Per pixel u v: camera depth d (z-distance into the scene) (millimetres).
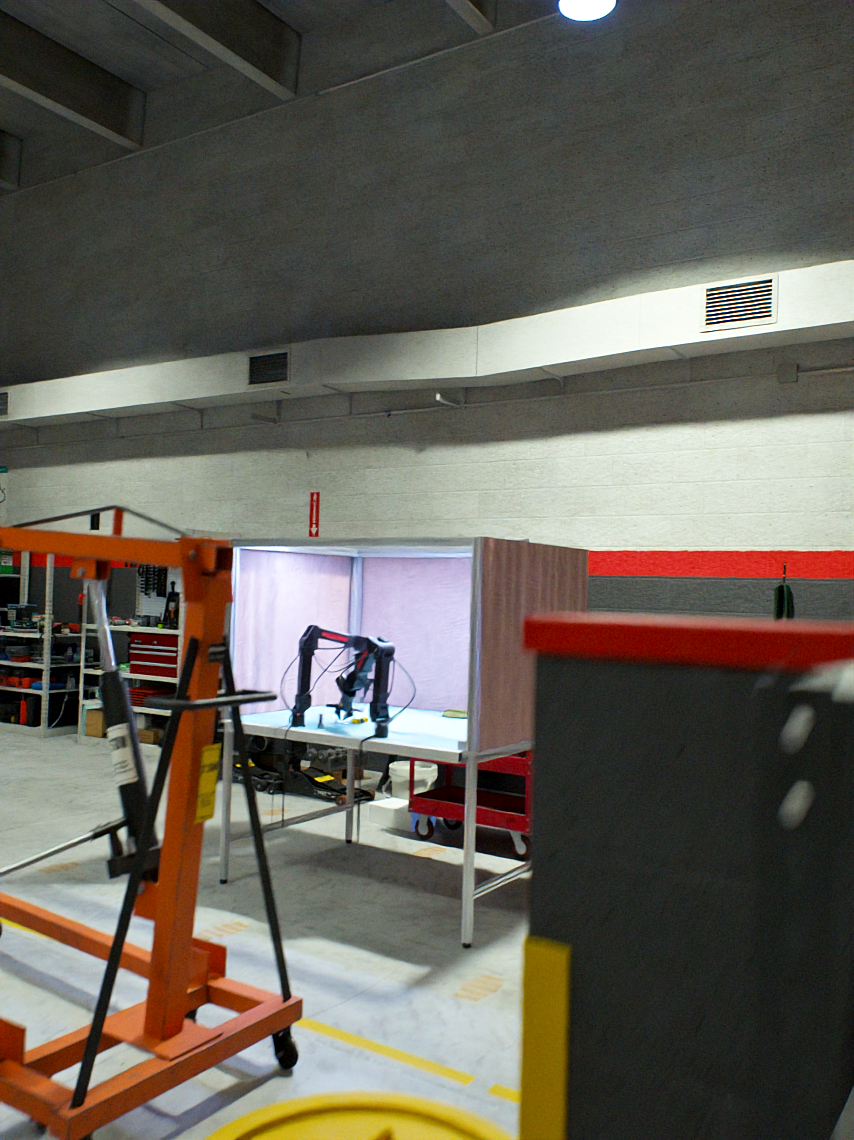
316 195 7953
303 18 7861
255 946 3742
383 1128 1328
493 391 6976
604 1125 1003
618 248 6488
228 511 8380
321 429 7841
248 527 8245
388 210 7546
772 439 5897
